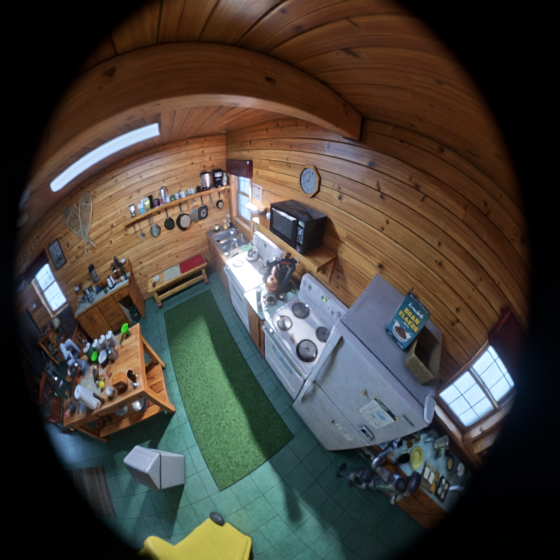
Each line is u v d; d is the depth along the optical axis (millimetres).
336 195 1275
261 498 1004
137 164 1726
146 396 1152
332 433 1123
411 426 414
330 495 976
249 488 1088
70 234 1106
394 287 1050
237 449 1430
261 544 529
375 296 941
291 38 198
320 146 1197
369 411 668
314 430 1470
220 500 918
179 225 2811
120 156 1194
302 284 1945
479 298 383
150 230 2439
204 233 3373
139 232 2316
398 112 418
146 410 1349
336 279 1601
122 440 993
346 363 760
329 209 1396
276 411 1826
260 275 2328
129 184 1781
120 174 1565
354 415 796
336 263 1538
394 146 685
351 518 664
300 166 1487
